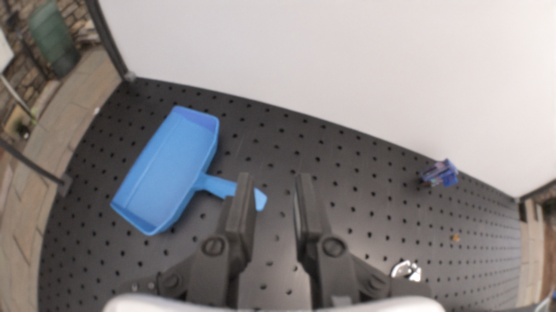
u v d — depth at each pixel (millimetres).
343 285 53
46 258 201
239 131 459
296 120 498
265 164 432
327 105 464
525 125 254
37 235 668
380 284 56
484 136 361
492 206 488
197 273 54
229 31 332
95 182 337
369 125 485
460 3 158
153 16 301
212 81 474
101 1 235
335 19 271
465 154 450
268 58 379
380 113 436
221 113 474
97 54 1677
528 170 362
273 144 457
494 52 186
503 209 494
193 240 342
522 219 1697
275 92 467
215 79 465
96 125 400
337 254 65
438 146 466
